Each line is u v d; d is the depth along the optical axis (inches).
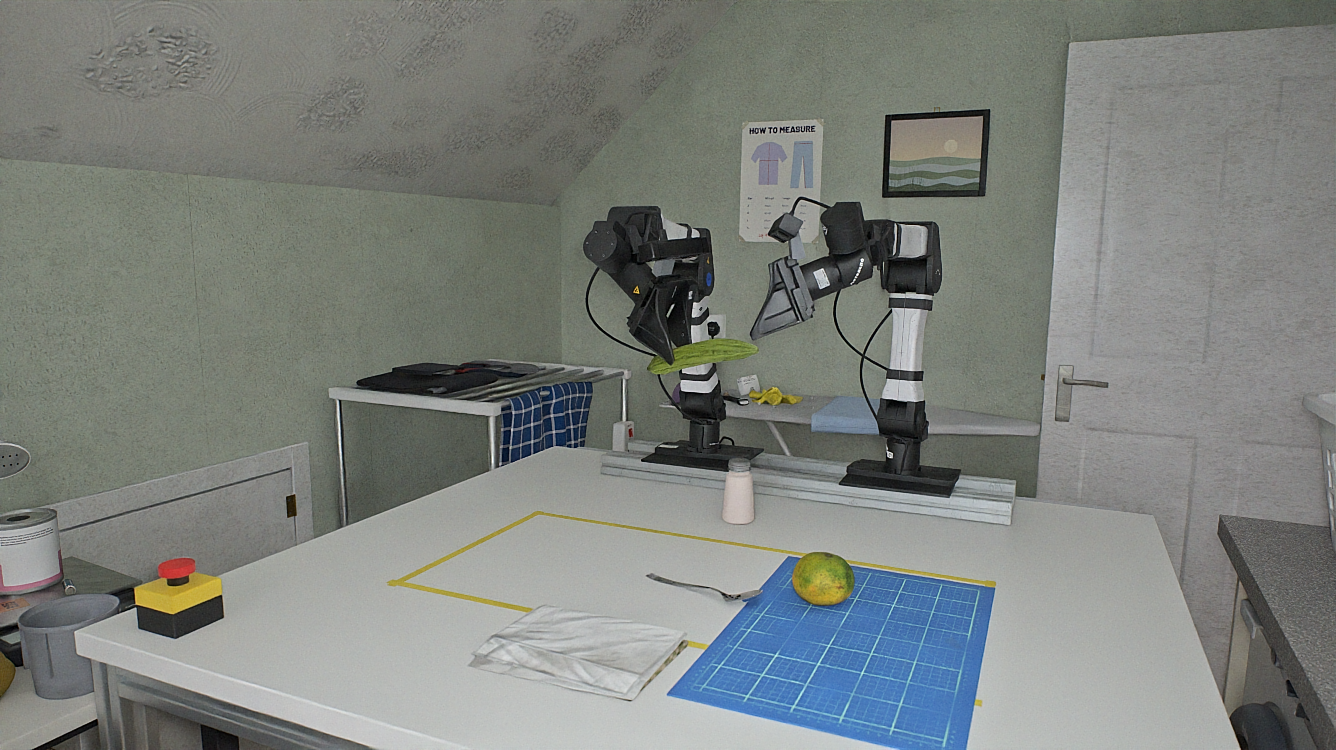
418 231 105.68
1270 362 93.80
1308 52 88.43
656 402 131.52
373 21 78.47
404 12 80.11
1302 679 39.14
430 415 110.14
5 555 54.56
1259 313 93.57
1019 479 110.61
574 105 113.87
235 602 44.05
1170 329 96.97
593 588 46.42
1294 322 92.25
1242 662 62.58
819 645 39.72
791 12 114.81
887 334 115.26
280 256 87.57
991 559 51.33
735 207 121.88
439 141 101.16
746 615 42.92
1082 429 101.96
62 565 58.07
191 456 80.15
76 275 69.66
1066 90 97.66
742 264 122.60
